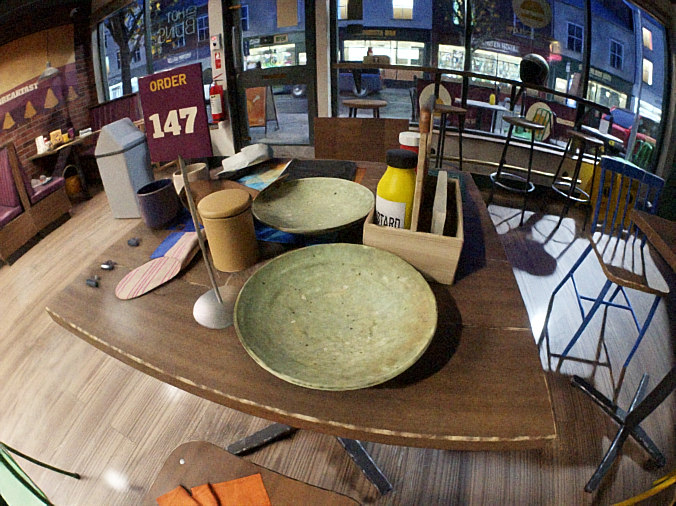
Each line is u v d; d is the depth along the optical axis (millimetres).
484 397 241
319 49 2320
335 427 233
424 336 252
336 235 482
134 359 274
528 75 1934
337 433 240
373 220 403
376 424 229
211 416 911
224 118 2793
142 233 504
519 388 243
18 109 1885
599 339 1094
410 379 266
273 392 256
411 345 250
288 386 262
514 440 201
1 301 1237
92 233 2041
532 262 1649
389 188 362
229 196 377
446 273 370
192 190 554
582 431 745
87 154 2892
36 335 1077
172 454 419
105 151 1863
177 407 922
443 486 701
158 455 746
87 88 2929
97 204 2579
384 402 247
